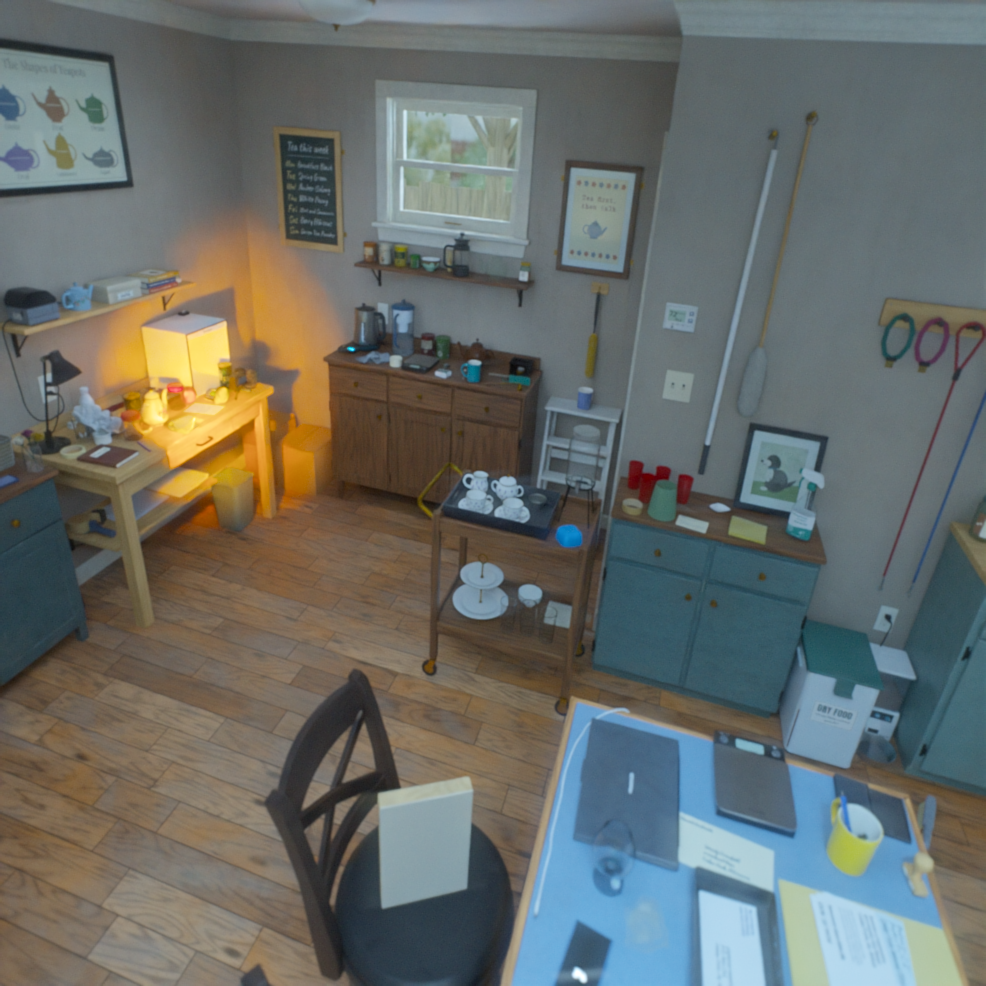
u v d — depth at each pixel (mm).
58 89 2885
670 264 2649
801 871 1315
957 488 2635
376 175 3890
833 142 2333
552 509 2856
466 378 3798
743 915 1226
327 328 4377
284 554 3804
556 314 3874
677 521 2728
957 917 2258
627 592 2880
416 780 2572
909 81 2208
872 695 2582
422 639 3269
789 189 2427
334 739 1498
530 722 2862
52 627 2878
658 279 2685
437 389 3815
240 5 3216
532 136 3534
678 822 1365
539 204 3671
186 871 2206
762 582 2669
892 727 2858
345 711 1529
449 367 3945
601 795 1406
